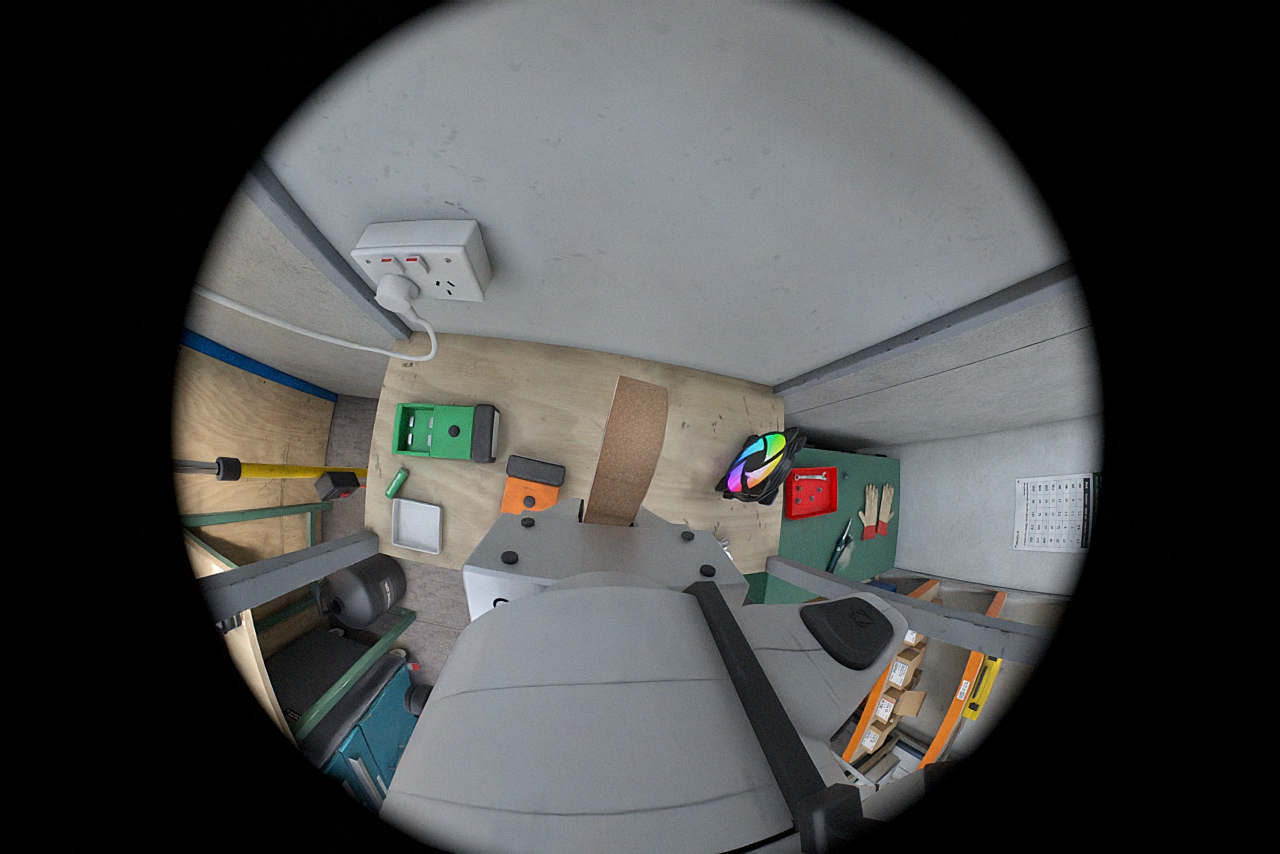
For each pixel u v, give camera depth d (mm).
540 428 384
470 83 64
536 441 380
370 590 691
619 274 242
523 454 373
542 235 191
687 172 131
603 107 90
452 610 994
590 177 138
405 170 106
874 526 890
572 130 104
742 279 229
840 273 189
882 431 875
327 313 294
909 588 891
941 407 508
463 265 174
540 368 396
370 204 122
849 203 121
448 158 108
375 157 86
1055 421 342
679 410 443
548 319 331
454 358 363
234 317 200
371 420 1015
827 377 382
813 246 170
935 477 899
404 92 54
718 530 431
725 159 117
